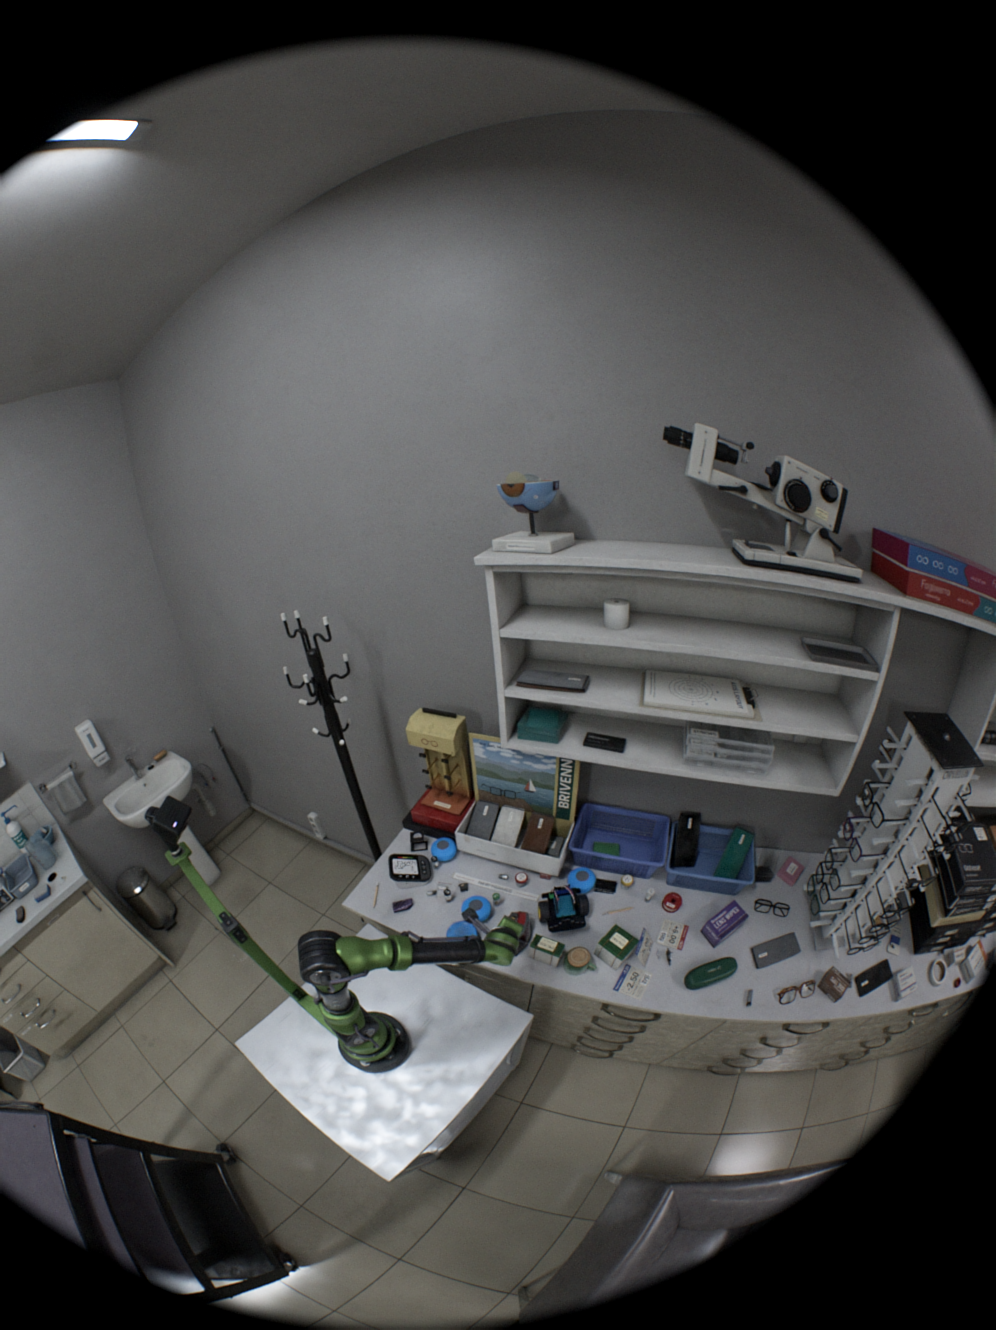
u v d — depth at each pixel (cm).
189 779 202.8
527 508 80.2
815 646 58.5
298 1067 68.4
